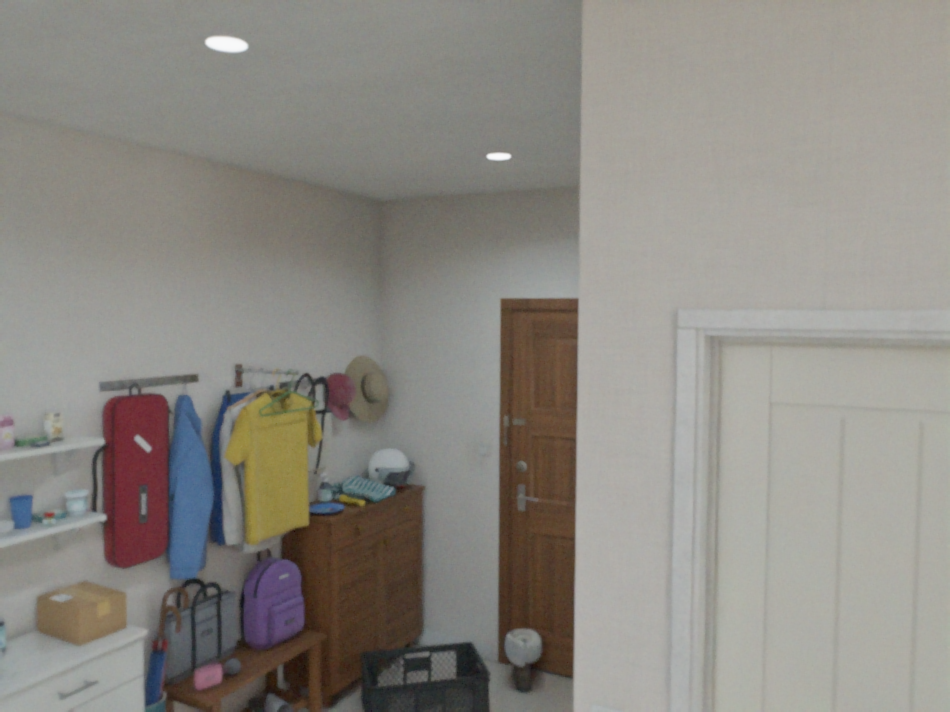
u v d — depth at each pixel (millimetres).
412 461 4799
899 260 1243
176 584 3494
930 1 1208
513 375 4457
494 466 4539
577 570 1522
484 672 3974
